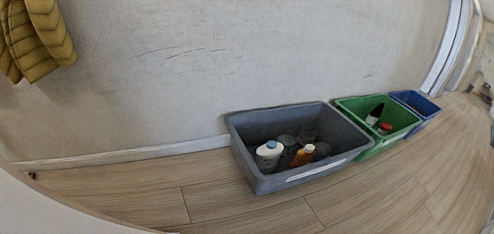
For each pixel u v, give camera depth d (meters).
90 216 0.153
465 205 0.381
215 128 0.743
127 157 0.690
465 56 1.373
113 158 0.667
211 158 0.775
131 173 0.663
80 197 0.503
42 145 0.481
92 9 0.265
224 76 0.567
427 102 0.961
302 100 0.776
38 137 0.448
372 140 0.574
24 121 0.374
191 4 0.358
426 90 1.627
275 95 0.702
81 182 0.568
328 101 0.844
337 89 0.795
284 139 0.803
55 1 0.155
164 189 0.619
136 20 0.342
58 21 0.196
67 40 0.254
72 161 0.589
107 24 0.318
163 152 0.737
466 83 1.943
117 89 0.471
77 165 0.622
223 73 0.557
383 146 0.725
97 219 0.164
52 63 0.283
